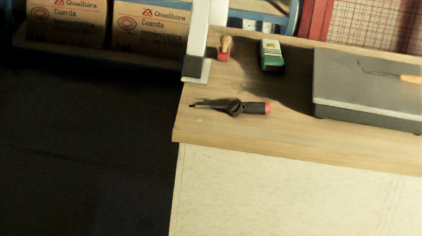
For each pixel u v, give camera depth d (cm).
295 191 190.2
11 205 287.4
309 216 194.0
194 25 196.5
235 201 193.4
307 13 381.1
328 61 208.3
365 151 184.7
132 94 368.4
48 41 378.7
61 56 371.0
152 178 313.9
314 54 211.0
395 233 194.8
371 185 187.4
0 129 329.4
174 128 183.2
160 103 364.6
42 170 308.7
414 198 188.5
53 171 309.1
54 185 301.5
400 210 190.8
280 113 194.9
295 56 223.5
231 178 189.7
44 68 379.4
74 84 369.7
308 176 187.5
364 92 195.9
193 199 194.1
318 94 191.8
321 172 186.6
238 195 192.3
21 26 391.3
